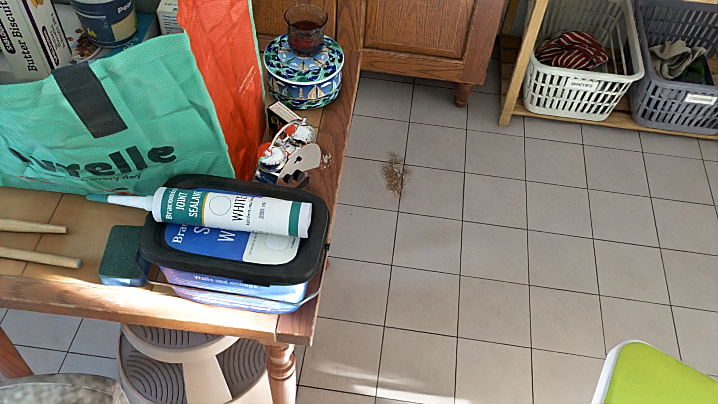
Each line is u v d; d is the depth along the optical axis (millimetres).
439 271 1959
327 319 1842
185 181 985
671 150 2321
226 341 1338
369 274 1940
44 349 1746
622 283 1968
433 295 1908
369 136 2287
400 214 2084
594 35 2543
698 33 2490
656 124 2297
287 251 925
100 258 1051
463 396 1725
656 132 2373
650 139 2350
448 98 2428
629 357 1322
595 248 2042
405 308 1876
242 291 953
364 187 2144
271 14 2138
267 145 1023
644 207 2154
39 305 1004
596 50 2305
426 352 1796
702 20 2446
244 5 977
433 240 2028
